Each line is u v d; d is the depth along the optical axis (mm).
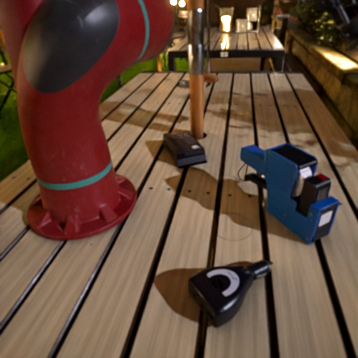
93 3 342
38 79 361
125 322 364
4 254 476
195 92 755
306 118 920
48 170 459
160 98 1155
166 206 562
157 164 703
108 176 524
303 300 381
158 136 844
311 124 883
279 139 795
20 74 377
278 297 386
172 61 2158
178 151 681
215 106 1046
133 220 530
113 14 358
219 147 767
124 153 760
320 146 754
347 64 1925
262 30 3006
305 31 3605
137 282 415
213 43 2366
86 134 442
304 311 368
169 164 701
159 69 3207
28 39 355
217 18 11649
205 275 375
